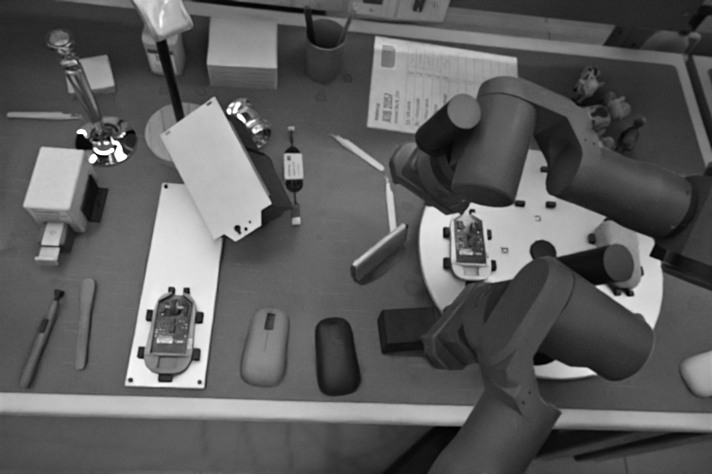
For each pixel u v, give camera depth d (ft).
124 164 3.030
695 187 2.010
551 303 1.561
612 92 3.597
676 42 6.397
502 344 1.590
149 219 2.914
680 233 2.005
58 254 2.677
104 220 2.879
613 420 2.790
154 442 5.111
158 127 3.081
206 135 2.655
